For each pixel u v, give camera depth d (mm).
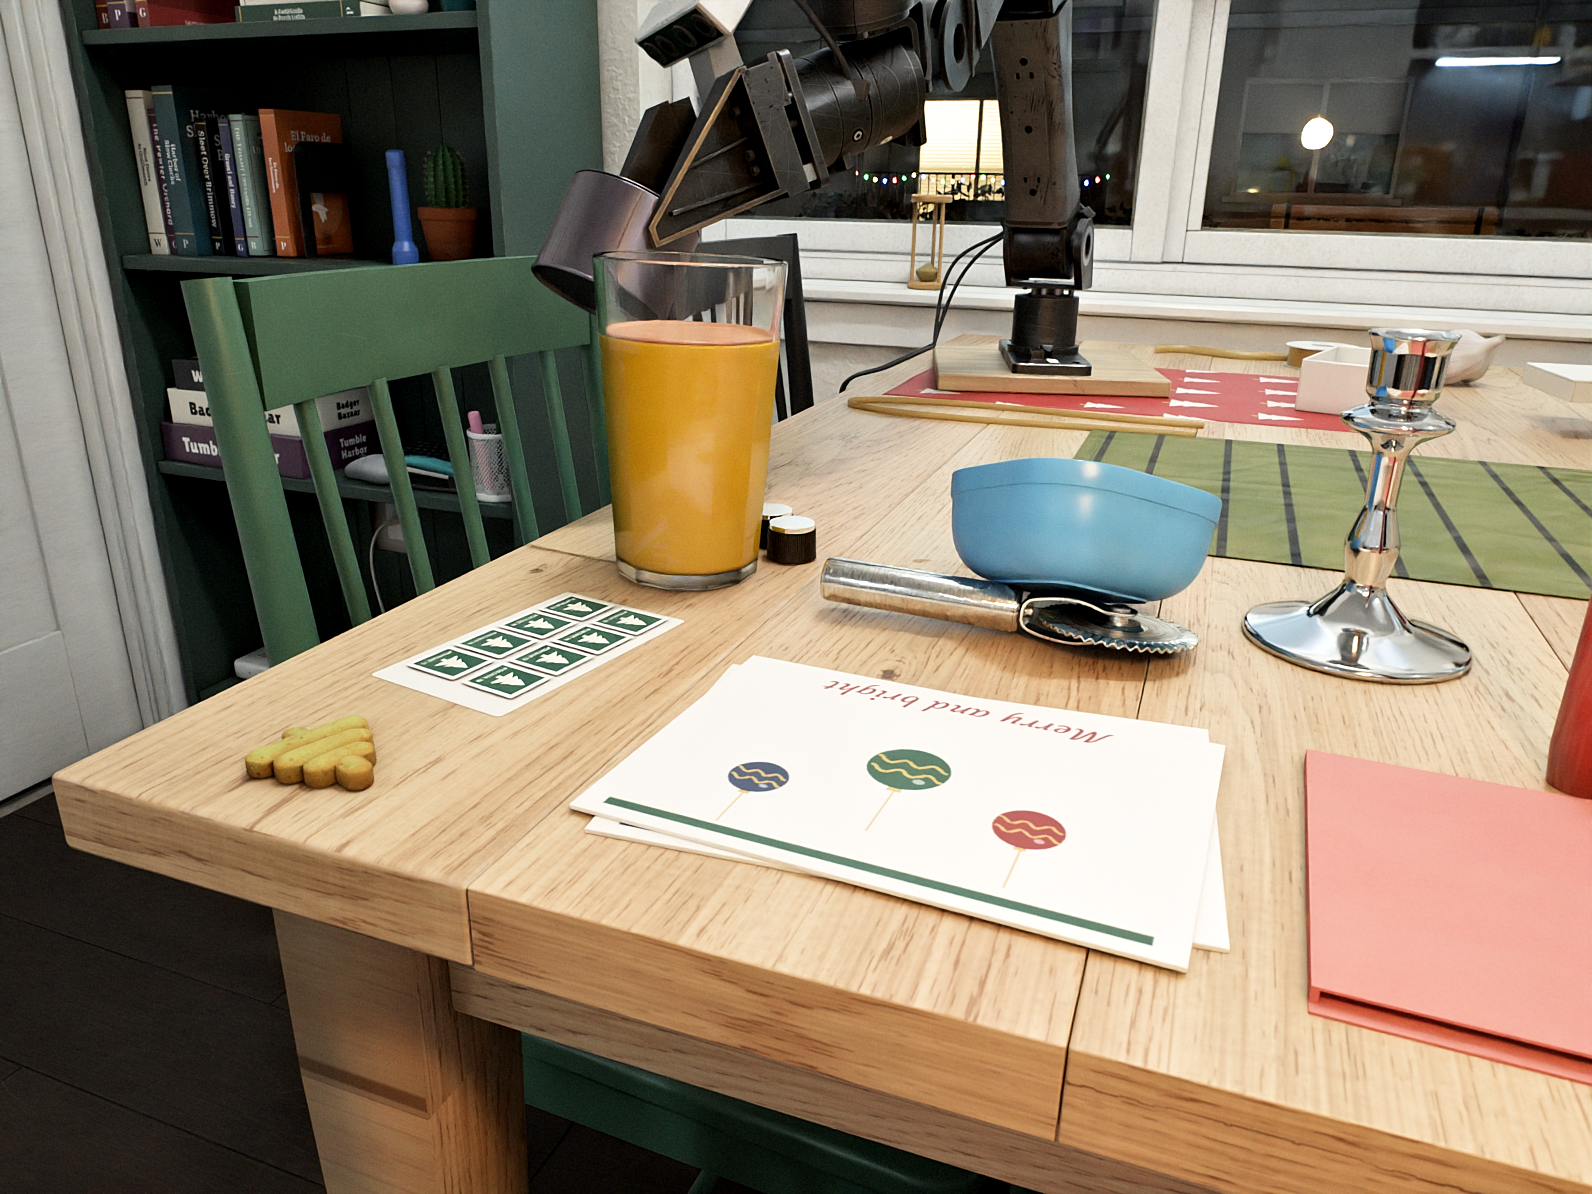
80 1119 1163
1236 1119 237
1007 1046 253
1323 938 276
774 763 361
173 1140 1140
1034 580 455
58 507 1761
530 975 301
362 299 711
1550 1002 255
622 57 1586
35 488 1721
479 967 308
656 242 585
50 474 1741
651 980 286
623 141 1625
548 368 899
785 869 309
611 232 582
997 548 453
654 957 283
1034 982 267
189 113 1646
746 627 480
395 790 347
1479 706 417
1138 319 1439
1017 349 1117
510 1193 480
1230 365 1252
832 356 1614
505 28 1379
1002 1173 346
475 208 1654
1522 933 279
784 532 557
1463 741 389
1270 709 411
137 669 1914
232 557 1966
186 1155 1122
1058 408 982
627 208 583
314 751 354
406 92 1699
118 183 1670
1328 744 386
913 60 655
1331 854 312
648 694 415
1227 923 290
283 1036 1283
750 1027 279
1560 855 313
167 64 1718
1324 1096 234
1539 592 536
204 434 1756
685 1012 285
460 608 497
